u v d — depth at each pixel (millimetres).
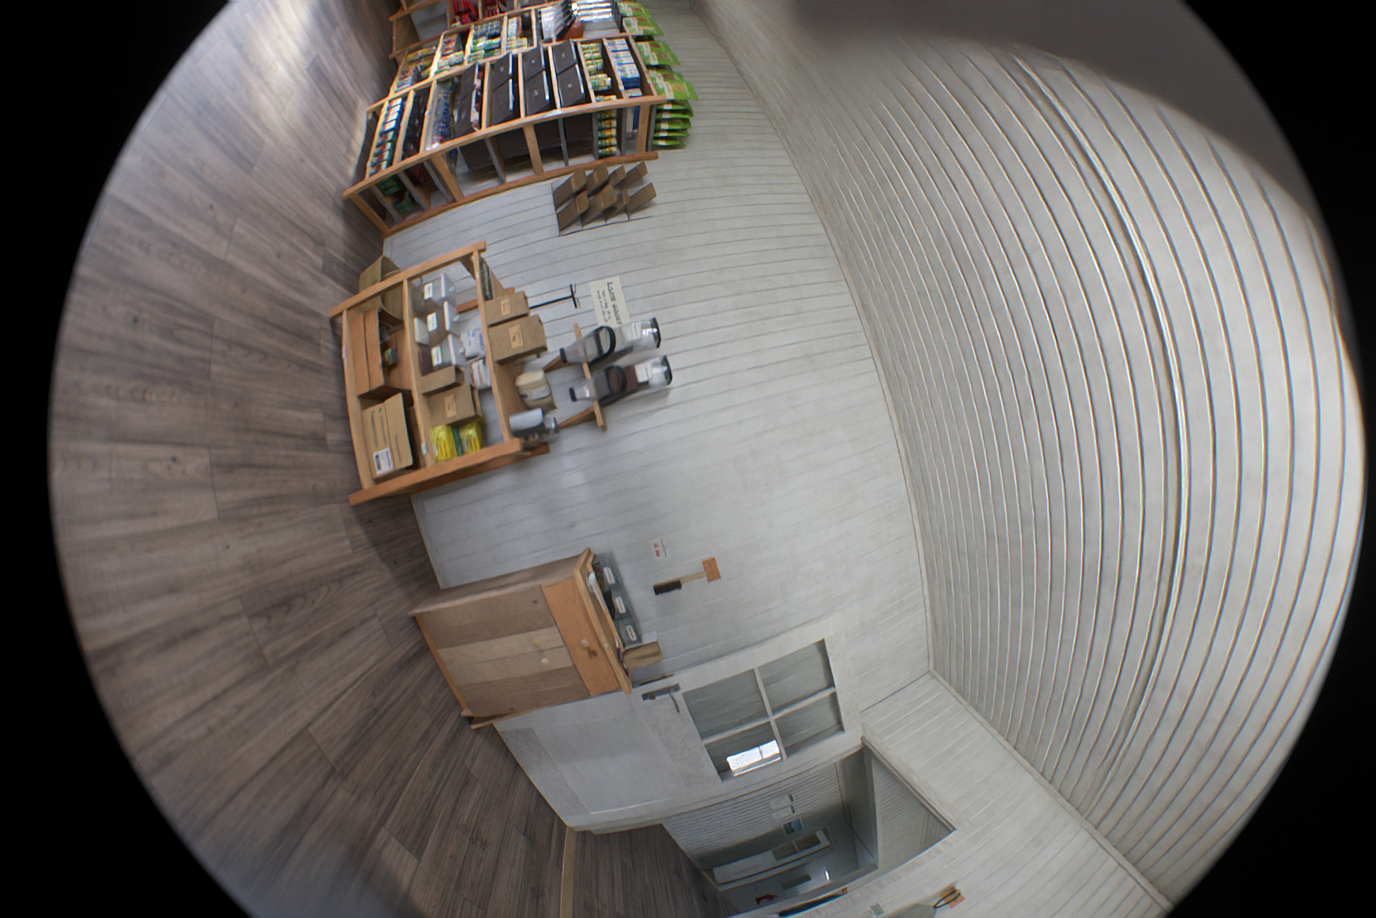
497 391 1232
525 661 1326
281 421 750
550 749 1511
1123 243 460
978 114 686
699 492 1882
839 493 2033
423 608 1281
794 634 1781
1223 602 254
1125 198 385
